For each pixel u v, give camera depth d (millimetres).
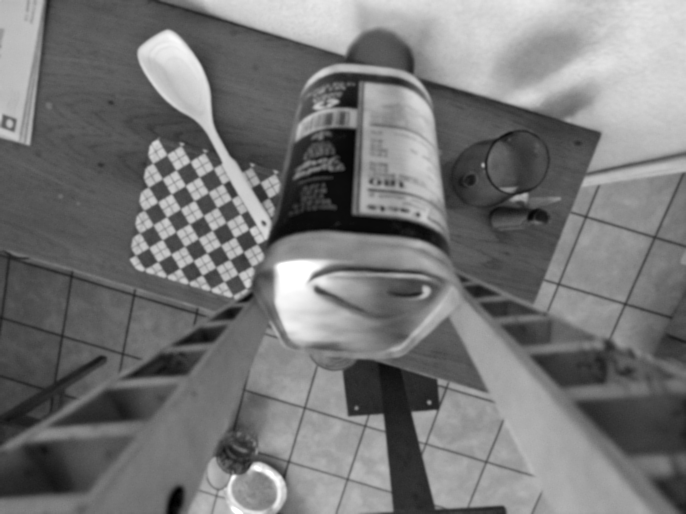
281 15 393
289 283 83
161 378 58
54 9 451
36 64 461
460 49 355
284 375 1488
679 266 1339
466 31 323
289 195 81
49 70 464
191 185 477
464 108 447
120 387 57
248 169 470
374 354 152
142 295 1460
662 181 1293
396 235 71
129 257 500
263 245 486
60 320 1496
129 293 1464
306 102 102
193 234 488
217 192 477
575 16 265
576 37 288
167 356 68
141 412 59
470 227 471
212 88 458
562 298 1379
